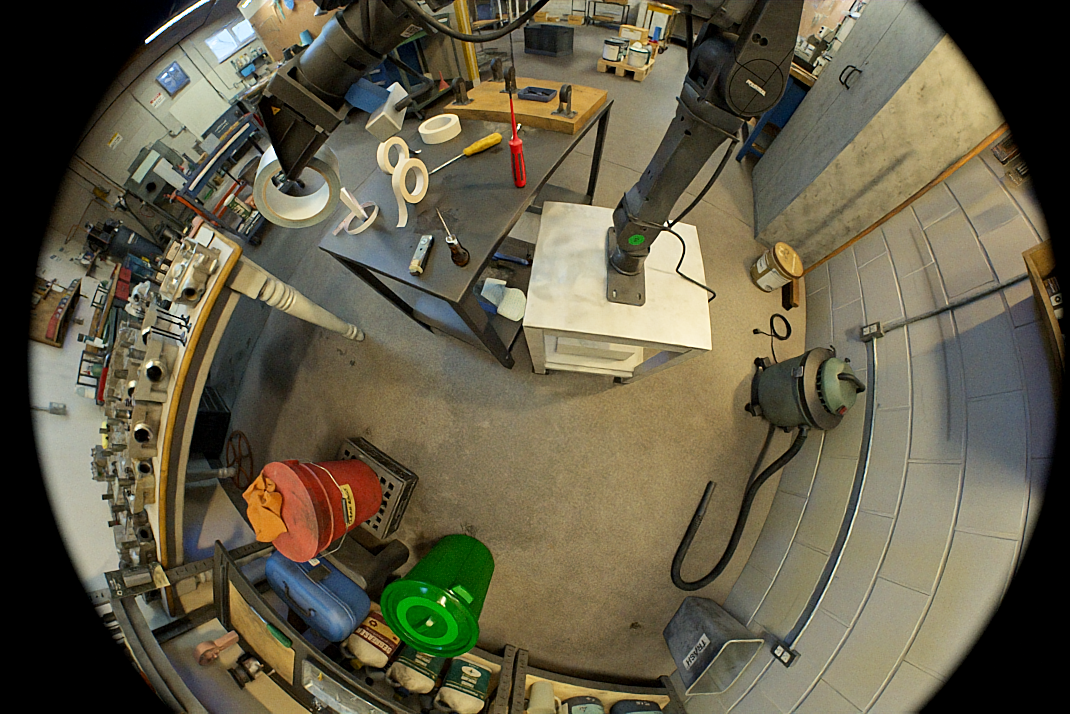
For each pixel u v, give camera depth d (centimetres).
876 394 53.2
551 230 49.6
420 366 104.1
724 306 110.1
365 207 45.3
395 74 131.9
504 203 44.0
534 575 83.4
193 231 37.6
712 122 15.6
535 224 99.0
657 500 90.4
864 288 68.0
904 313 45.3
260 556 59.0
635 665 68.3
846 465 57.4
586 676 67.5
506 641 74.1
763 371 96.7
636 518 88.9
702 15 6.8
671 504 89.8
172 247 34.9
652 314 45.1
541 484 93.0
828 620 29.4
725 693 37.0
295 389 101.5
